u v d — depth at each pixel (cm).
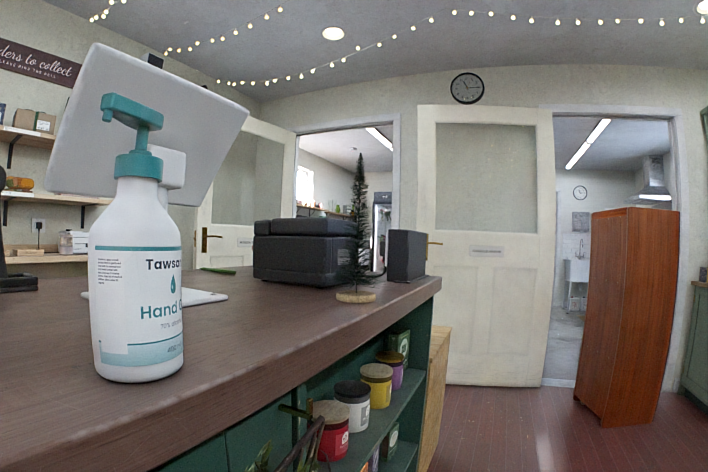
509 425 165.1
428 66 241.0
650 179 361.9
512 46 196.1
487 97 232.2
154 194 19.6
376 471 79.6
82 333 25.1
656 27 134.2
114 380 17.0
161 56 214.0
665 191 344.6
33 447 9.6
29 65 130.1
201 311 38.8
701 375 142.8
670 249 137.4
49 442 10.2
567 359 265.4
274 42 213.0
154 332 18.0
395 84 264.1
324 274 62.4
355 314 41.9
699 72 156.4
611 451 124.8
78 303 36.3
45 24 132.5
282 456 30.6
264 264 69.4
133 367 17.2
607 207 481.4
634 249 141.8
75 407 13.5
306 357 29.6
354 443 56.8
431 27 188.3
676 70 165.1
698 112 160.5
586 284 500.0
